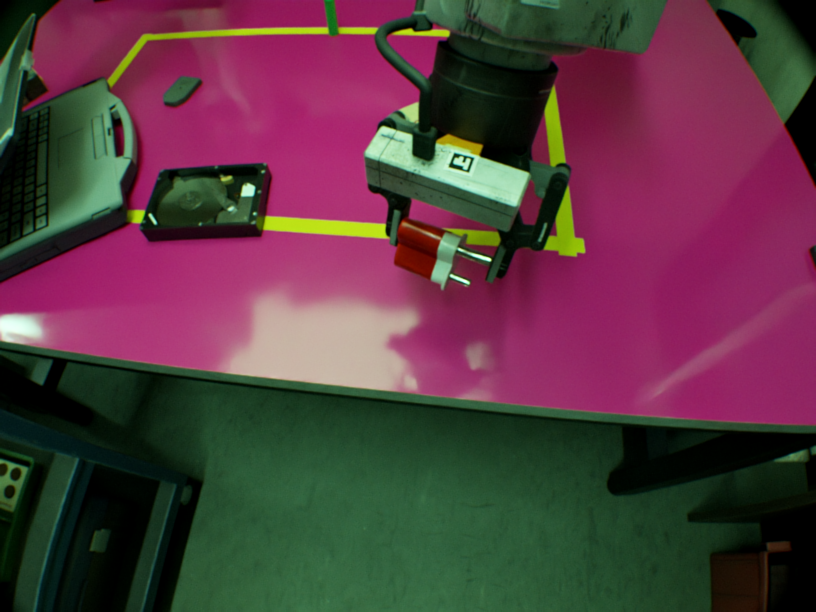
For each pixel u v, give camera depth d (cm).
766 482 102.6
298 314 46.6
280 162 57.9
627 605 91.9
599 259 48.8
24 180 54.9
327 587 96.8
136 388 121.9
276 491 107.7
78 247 52.3
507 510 103.8
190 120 63.3
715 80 65.8
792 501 67.3
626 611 91.3
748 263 48.0
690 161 56.2
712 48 70.8
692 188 53.8
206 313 47.0
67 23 84.5
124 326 46.5
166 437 114.8
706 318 44.7
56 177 54.2
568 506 103.6
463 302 46.6
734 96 63.7
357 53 70.0
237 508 105.8
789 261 48.0
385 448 112.1
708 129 59.5
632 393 41.2
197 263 50.3
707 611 89.2
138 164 59.1
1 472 61.8
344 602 95.2
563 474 107.3
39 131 59.6
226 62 70.6
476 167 22.8
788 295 45.7
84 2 89.4
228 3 81.8
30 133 59.6
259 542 101.9
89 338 45.9
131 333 46.1
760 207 52.1
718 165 55.9
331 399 118.8
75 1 90.6
